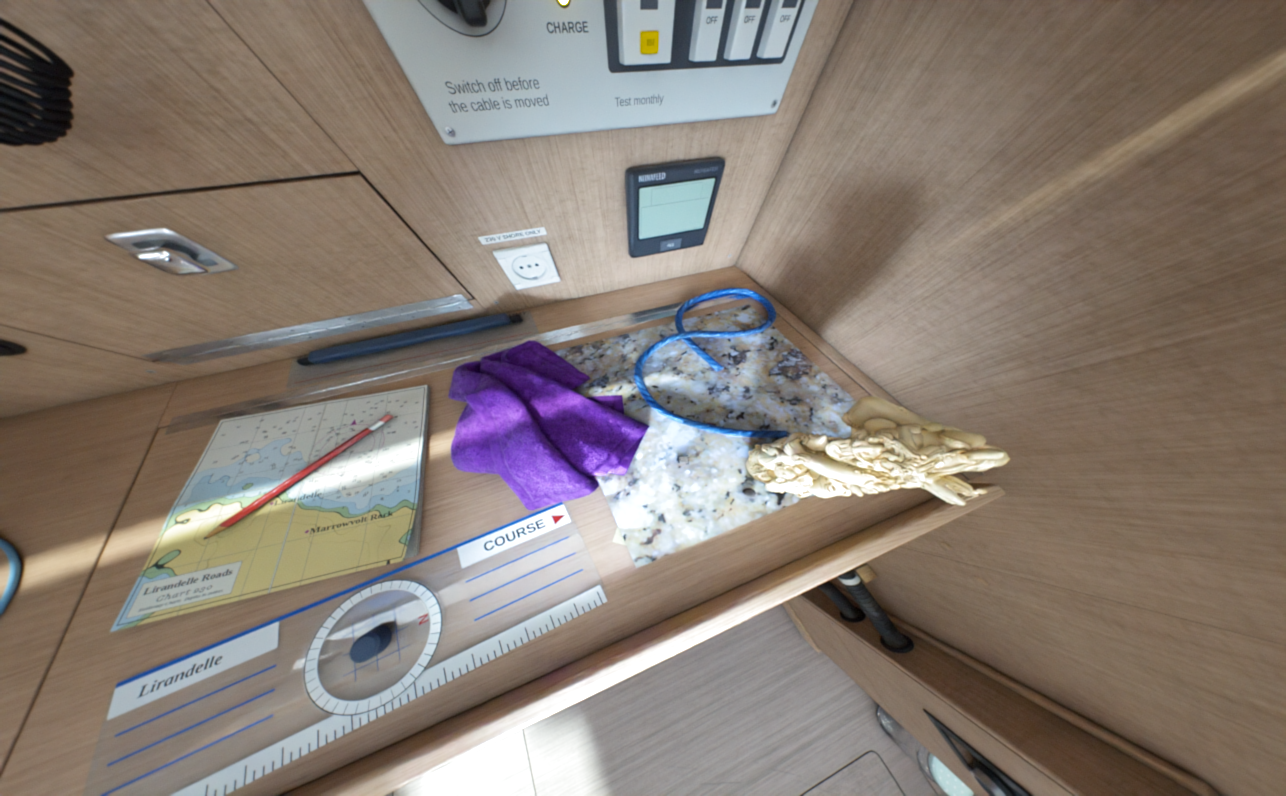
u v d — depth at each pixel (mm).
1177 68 122
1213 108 119
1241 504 155
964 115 178
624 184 264
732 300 391
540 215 266
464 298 326
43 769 160
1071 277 170
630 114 209
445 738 157
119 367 271
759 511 238
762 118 249
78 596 203
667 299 392
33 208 166
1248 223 123
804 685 732
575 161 233
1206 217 130
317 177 194
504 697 175
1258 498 150
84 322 226
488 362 276
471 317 360
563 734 681
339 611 196
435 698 177
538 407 260
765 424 283
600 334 353
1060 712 292
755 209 346
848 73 218
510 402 243
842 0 194
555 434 243
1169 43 121
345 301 282
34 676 180
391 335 328
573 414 259
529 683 181
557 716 697
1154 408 165
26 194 159
